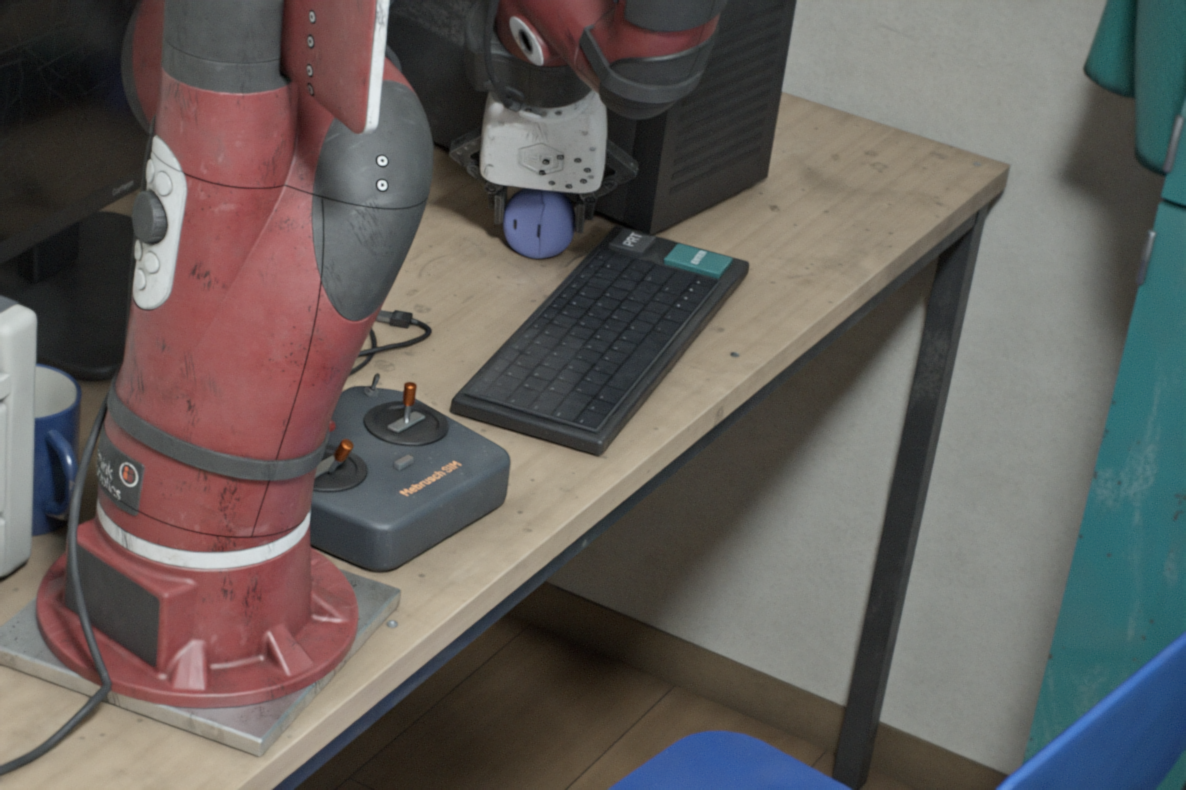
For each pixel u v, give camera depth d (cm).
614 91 200.4
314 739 176.5
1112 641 228.4
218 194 162.7
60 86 204.1
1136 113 221.2
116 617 176.0
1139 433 219.7
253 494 170.8
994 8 261.4
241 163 162.1
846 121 269.4
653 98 200.6
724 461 298.1
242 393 167.1
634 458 209.1
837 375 286.4
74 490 175.6
